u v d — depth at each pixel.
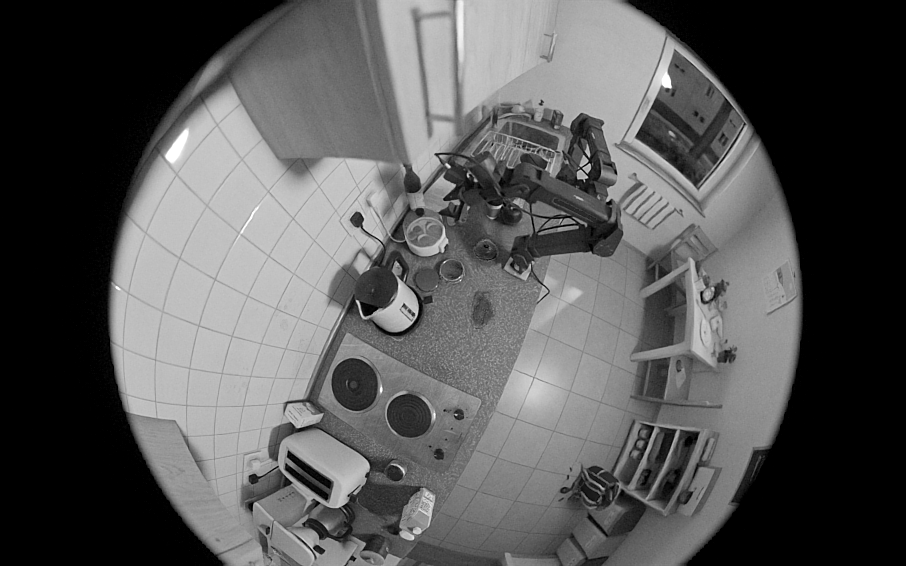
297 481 0.380
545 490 1.206
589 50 0.431
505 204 0.814
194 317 0.191
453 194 0.561
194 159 0.085
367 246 0.715
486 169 0.371
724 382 0.606
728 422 0.396
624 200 1.394
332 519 0.400
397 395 0.634
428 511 0.421
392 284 0.516
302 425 0.507
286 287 0.435
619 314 1.609
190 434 0.140
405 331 0.689
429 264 0.774
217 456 0.213
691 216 0.982
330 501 0.370
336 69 0.093
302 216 0.399
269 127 0.173
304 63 0.076
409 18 0.057
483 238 0.802
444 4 0.054
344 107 0.143
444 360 0.677
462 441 0.600
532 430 1.377
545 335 1.582
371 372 0.651
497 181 0.408
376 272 0.526
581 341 1.557
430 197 0.870
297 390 0.582
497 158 0.956
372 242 0.733
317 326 0.610
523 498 1.197
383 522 0.492
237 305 0.301
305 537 0.244
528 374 1.503
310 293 0.532
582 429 1.348
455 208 0.508
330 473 0.401
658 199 1.075
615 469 1.169
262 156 0.222
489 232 0.809
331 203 0.468
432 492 0.543
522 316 0.712
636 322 1.580
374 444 0.595
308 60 0.074
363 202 0.574
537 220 0.826
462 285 0.748
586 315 1.617
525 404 1.439
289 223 0.371
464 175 0.443
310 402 0.619
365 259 0.737
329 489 0.383
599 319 1.603
